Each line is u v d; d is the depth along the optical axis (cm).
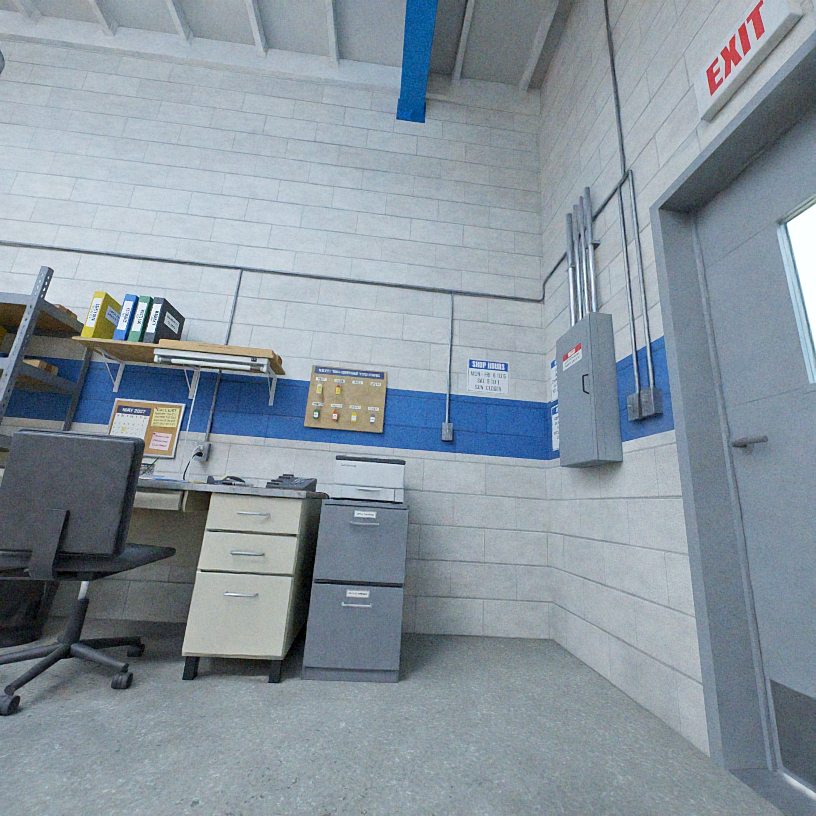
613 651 170.7
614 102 205.9
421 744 117.3
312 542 200.8
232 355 217.0
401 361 260.6
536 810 93.9
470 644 208.3
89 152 278.6
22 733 108.5
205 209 275.7
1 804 84.1
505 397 261.1
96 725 114.9
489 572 231.7
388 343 263.0
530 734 126.6
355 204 288.8
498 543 236.5
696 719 125.8
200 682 145.9
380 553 167.0
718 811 97.1
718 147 137.2
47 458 133.3
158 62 305.4
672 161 160.6
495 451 251.0
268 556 157.0
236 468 233.0
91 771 96.2
